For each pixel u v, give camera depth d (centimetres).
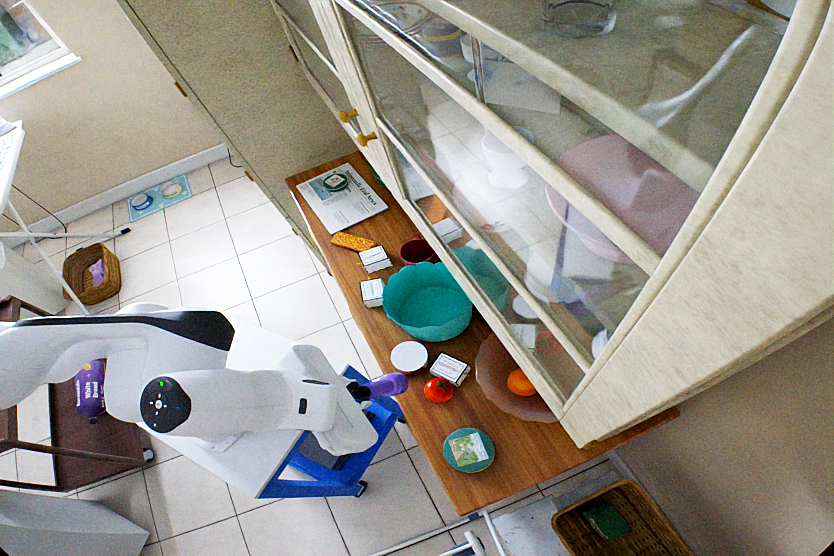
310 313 211.3
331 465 138.9
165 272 242.9
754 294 13.5
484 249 44.0
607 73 23.0
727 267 14.1
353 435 57.2
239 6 96.4
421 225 72.0
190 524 161.6
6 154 187.4
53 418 184.5
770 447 62.7
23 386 47.3
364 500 158.7
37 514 127.8
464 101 27.9
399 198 78.0
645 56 23.5
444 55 64.1
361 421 61.0
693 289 16.4
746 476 73.4
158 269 245.2
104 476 163.8
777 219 11.2
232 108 118.1
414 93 60.1
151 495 170.6
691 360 19.1
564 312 62.5
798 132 9.3
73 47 202.5
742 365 19.1
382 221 123.7
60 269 260.3
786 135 9.6
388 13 72.8
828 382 46.1
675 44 23.8
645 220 33.5
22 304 153.7
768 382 56.8
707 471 87.8
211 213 265.0
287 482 104.3
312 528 155.2
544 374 54.4
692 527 112.4
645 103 21.2
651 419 82.4
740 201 12.1
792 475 59.8
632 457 132.9
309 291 219.0
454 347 98.1
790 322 12.6
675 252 16.7
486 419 87.9
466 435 79.0
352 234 122.6
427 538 147.8
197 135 275.8
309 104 126.5
